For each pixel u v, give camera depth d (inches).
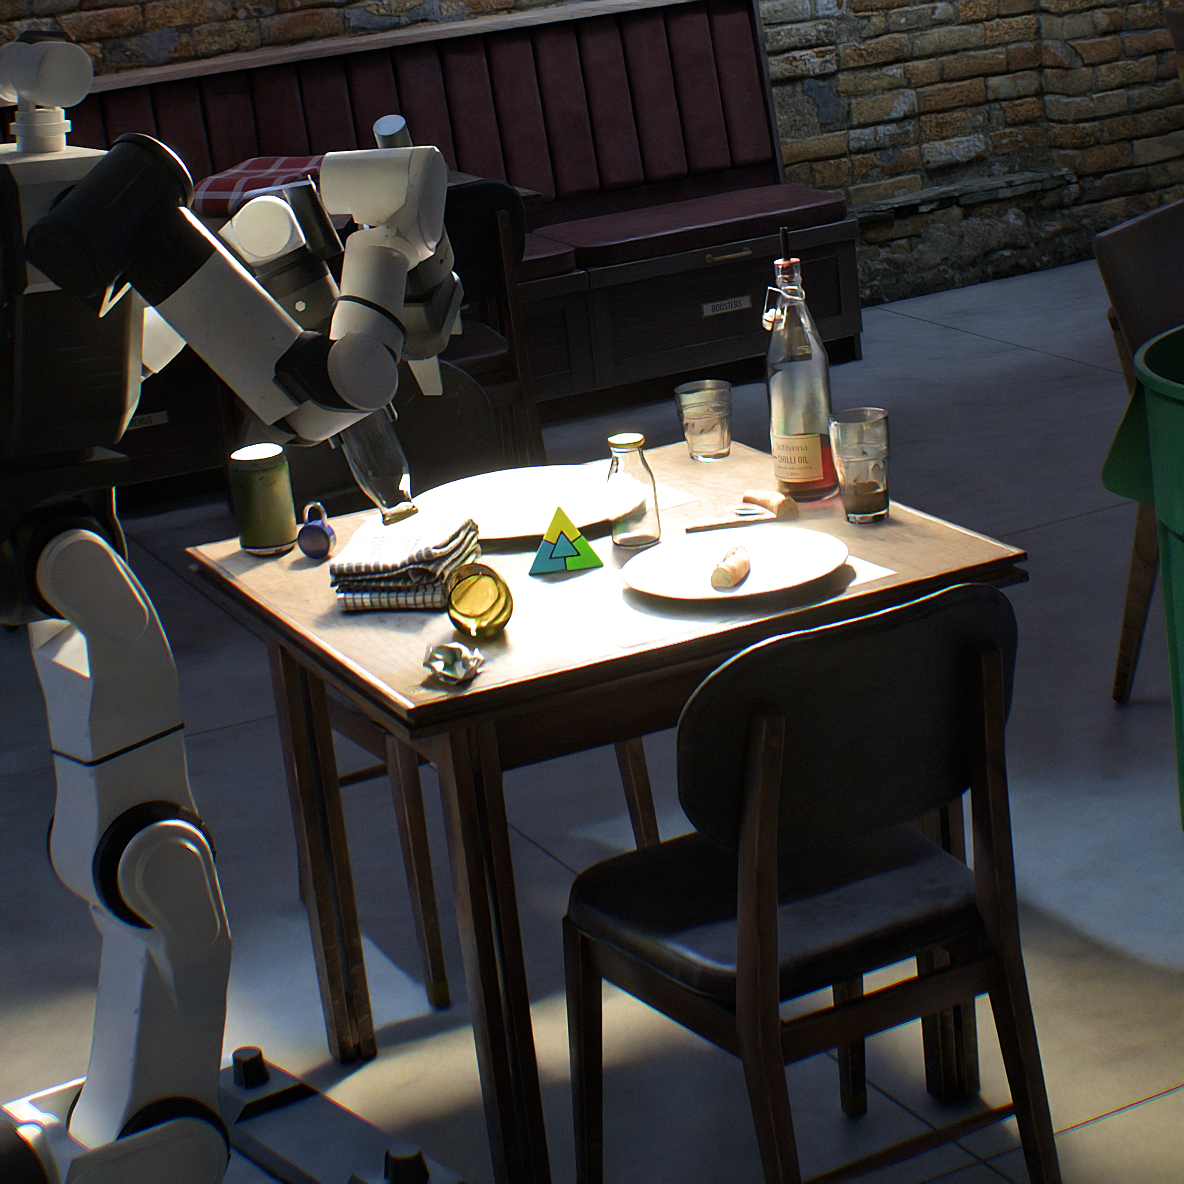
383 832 183.78
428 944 155.41
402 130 117.04
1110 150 344.49
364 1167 122.95
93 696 114.69
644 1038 149.97
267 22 296.57
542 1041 150.76
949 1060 138.14
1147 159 347.10
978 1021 147.63
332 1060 150.49
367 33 302.13
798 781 115.11
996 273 337.57
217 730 206.61
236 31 295.31
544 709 126.66
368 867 177.97
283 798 191.55
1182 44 309.29
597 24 307.19
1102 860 167.06
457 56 300.20
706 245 293.28
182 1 292.61
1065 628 210.53
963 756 119.67
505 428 255.25
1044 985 151.03
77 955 167.23
